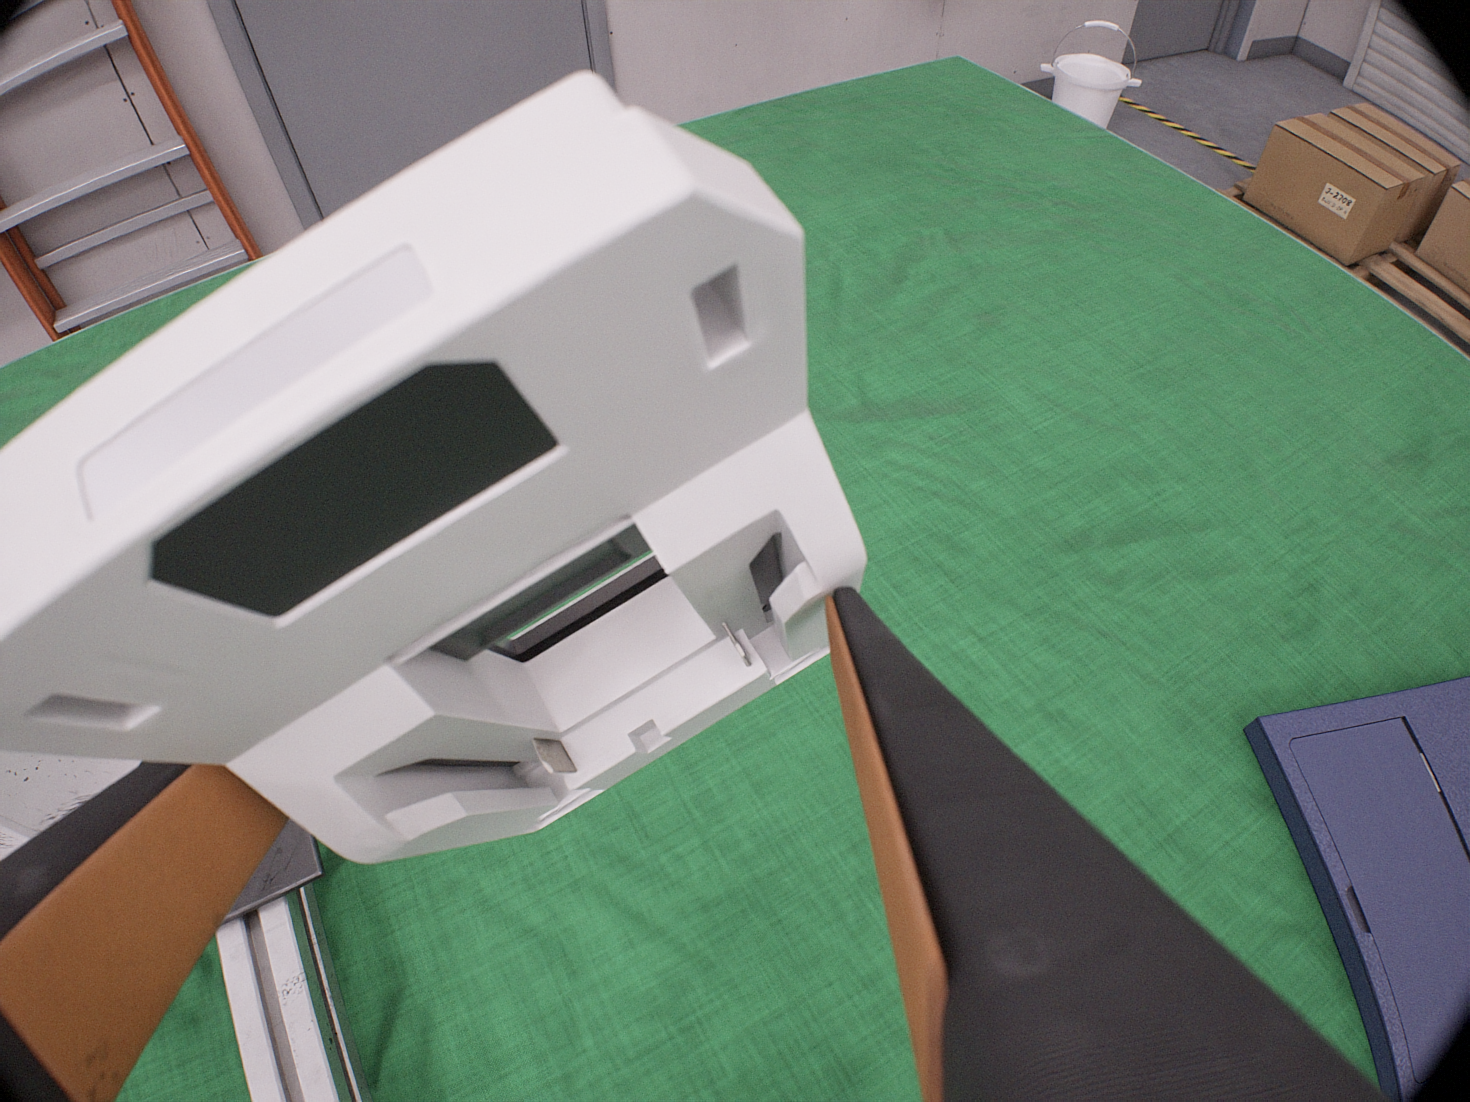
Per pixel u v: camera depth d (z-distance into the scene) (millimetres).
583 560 104
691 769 436
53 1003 60
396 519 63
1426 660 449
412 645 87
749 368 72
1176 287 690
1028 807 56
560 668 138
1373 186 1836
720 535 91
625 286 53
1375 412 585
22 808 337
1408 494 531
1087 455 566
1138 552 512
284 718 83
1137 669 460
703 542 91
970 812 57
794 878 398
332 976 369
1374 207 1859
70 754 64
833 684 464
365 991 371
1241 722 434
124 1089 338
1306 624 471
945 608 493
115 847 71
